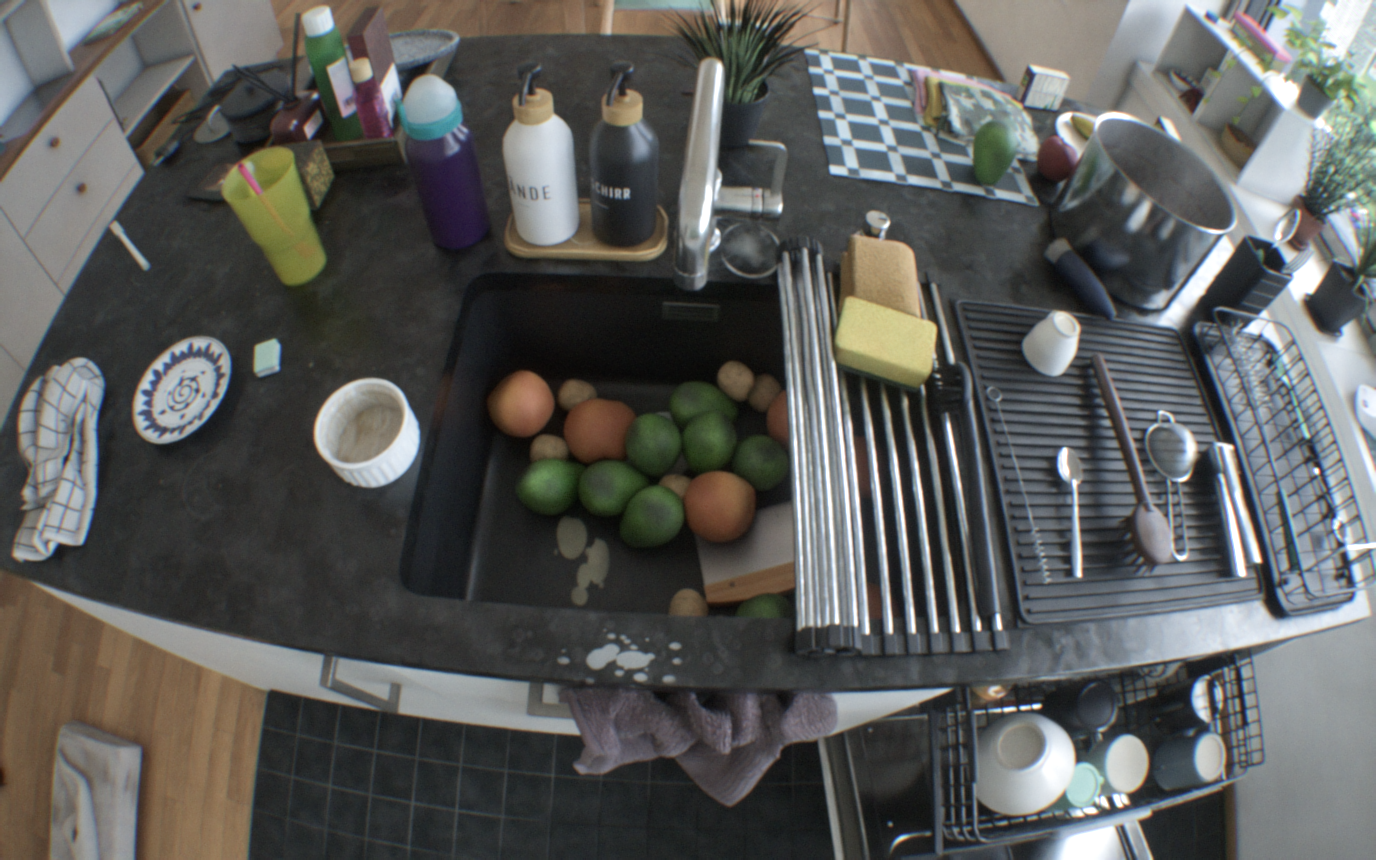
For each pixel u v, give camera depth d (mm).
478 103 891
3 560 490
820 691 528
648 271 728
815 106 922
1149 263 695
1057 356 658
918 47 2828
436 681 684
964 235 796
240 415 610
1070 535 590
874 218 735
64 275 1502
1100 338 723
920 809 986
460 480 727
